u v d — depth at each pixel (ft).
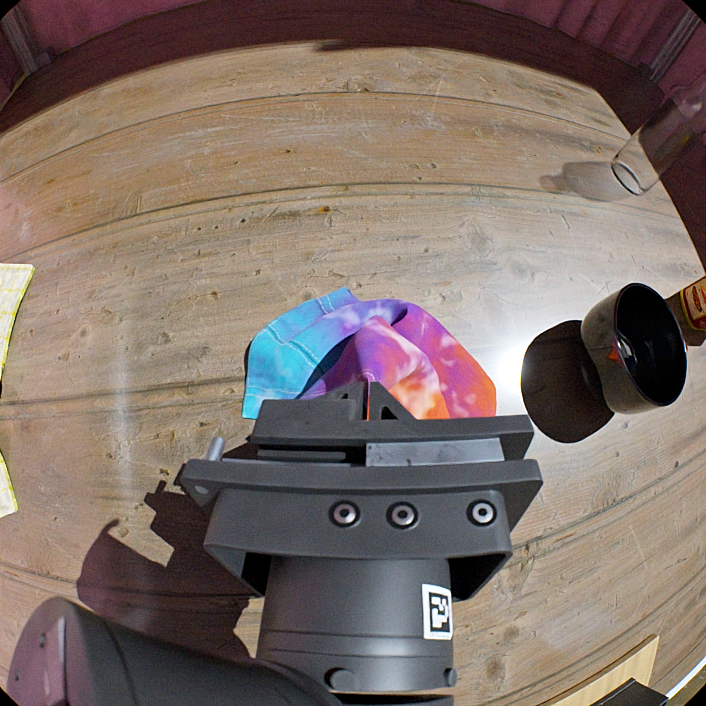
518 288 0.915
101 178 0.926
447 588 0.277
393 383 0.618
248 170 0.955
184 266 0.855
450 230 0.946
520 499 0.302
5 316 0.753
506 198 1.005
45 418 0.711
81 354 0.769
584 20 1.522
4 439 0.674
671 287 1.003
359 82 1.124
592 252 0.987
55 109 1.053
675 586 0.688
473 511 0.274
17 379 0.727
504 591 0.695
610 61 1.702
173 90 1.071
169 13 1.362
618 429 0.829
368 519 0.281
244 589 0.661
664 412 0.857
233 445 0.750
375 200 0.953
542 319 0.896
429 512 0.281
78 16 1.081
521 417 0.336
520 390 0.836
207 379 0.784
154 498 0.698
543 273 0.938
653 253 1.037
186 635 0.607
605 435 0.821
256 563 0.385
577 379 0.858
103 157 0.954
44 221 0.869
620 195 1.103
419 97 1.122
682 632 0.623
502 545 0.248
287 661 0.201
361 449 0.363
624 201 1.096
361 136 1.026
